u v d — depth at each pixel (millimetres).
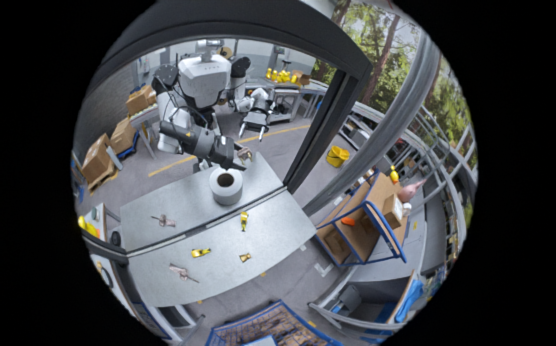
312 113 3375
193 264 356
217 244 446
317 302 795
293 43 101
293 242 526
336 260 989
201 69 379
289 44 101
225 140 384
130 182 1020
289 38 94
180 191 535
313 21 76
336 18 1440
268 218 577
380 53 1339
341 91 295
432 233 344
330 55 136
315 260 1137
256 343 169
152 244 324
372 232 885
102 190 611
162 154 1473
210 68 405
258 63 2330
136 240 285
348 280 895
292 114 2505
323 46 118
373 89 2067
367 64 188
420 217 650
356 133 402
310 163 503
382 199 692
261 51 2084
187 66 332
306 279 984
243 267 412
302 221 602
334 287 923
